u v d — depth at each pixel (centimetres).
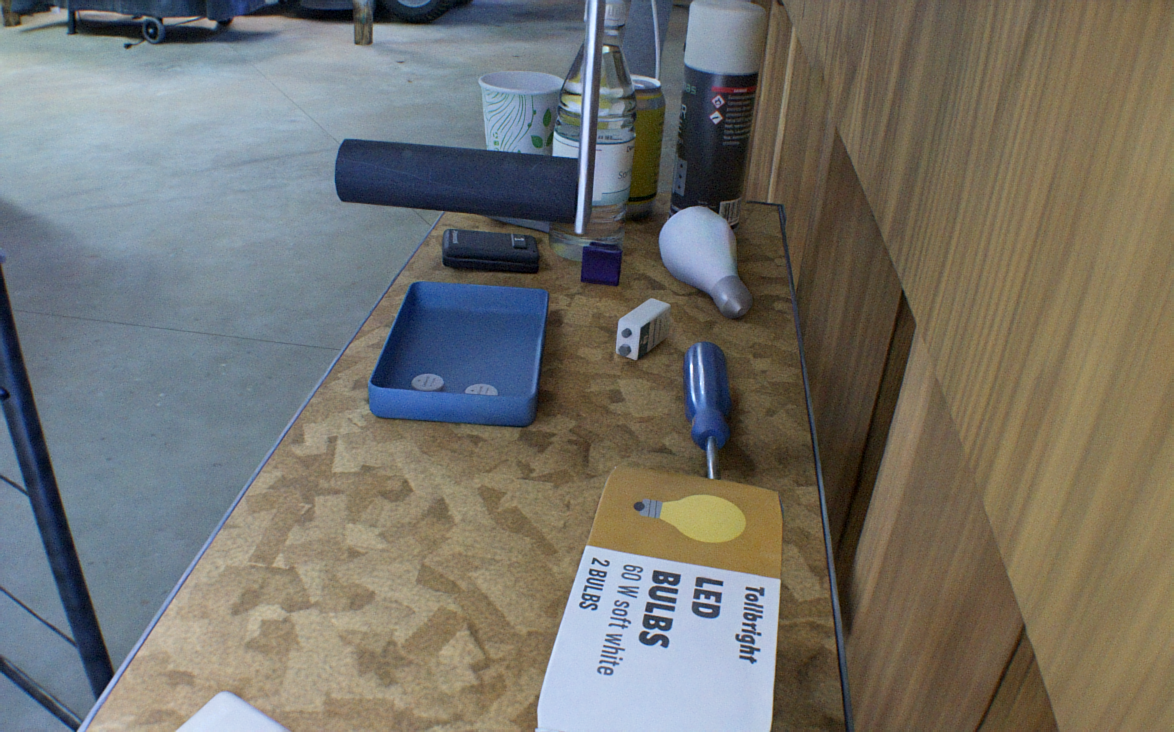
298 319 237.4
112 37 537.0
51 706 113.5
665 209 90.3
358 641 41.2
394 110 410.0
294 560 45.5
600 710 24.3
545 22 617.2
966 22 34.0
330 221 294.9
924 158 38.8
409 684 39.3
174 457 184.2
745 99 79.2
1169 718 15.6
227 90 431.7
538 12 650.5
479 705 38.6
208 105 408.1
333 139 369.6
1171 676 15.8
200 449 187.1
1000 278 28.1
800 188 118.6
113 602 148.6
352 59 495.8
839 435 88.2
